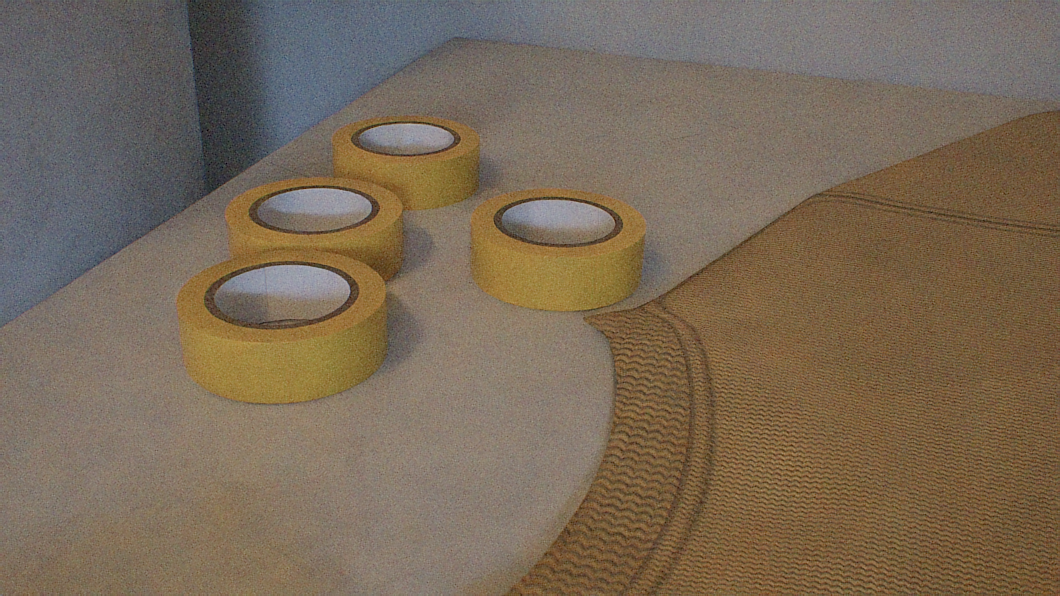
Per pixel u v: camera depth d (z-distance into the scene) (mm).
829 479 270
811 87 595
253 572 241
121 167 472
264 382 297
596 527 254
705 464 279
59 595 233
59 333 332
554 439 290
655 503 264
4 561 242
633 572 240
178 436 286
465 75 594
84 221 455
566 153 489
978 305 358
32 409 295
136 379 310
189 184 543
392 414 298
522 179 458
